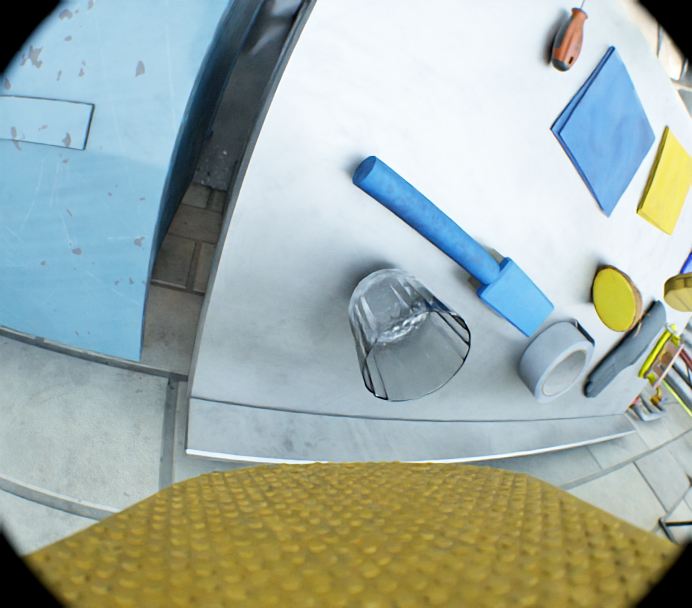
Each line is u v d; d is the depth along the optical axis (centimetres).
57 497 22.1
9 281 19.4
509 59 24.4
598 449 66.4
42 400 28.7
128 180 19.4
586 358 44.2
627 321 38.6
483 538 5.1
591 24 22.8
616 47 24.5
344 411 42.4
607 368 55.0
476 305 38.6
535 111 27.7
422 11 21.1
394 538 5.5
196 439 31.4
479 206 31.9
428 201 27.4
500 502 6.6
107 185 19.0
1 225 17.1
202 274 63.7
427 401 45.6
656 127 31.3
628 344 52.7
